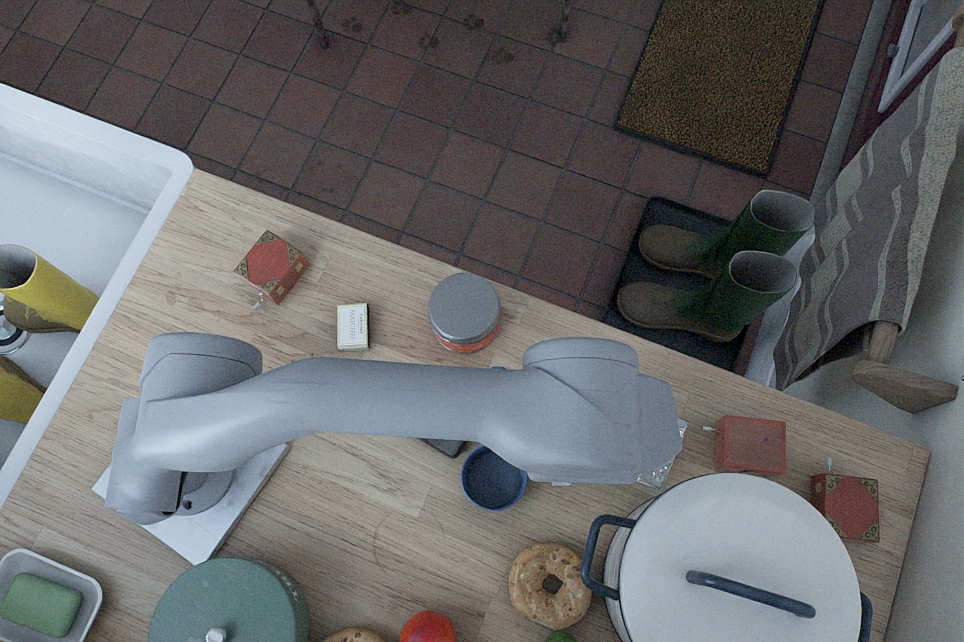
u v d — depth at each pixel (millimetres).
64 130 1024
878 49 1983
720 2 2066
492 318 843
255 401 389
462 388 398
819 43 2031
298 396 386
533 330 899
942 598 722
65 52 2115
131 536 849
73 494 865
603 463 385
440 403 394
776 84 1992
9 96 1032
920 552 790
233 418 392
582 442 385
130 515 723
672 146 1951
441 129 2001
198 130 2031
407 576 826
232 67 2083
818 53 2023
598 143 1971
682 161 1947
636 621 651
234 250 943
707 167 1940
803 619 638
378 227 1928
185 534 834
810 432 853
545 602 786
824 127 1960
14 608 806
